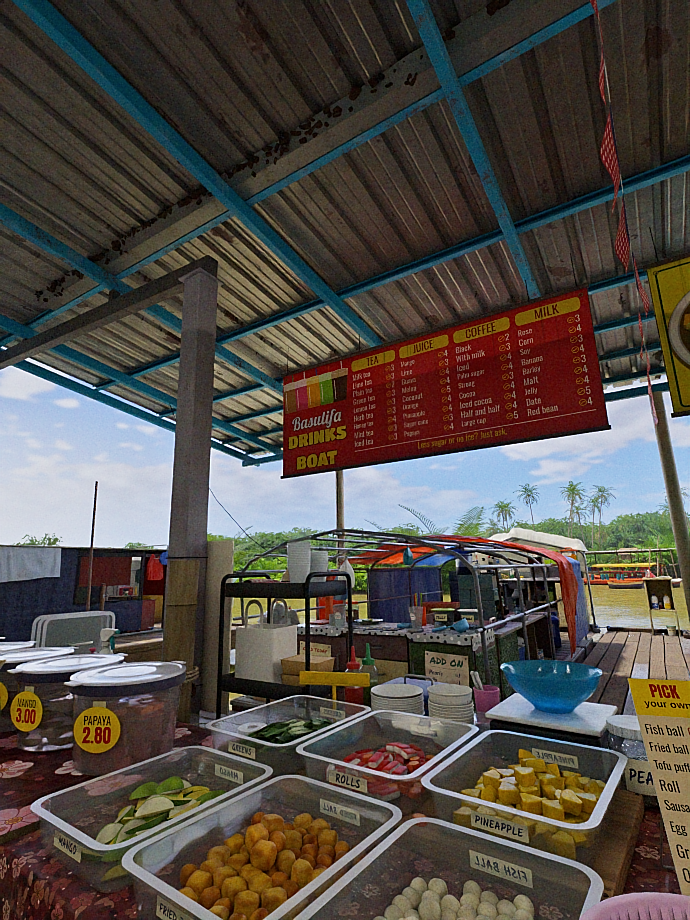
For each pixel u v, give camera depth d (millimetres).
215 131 2049
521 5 1554
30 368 3935
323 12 1653
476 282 2878
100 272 2807
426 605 5493
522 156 2099
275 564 31435
